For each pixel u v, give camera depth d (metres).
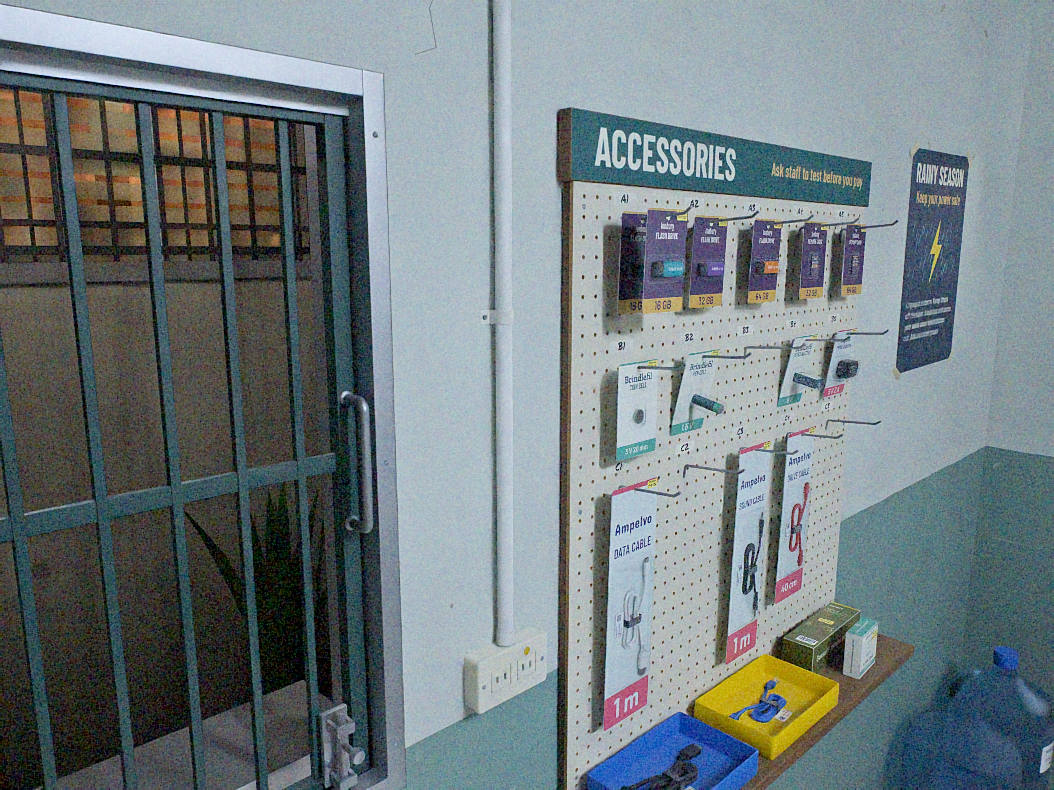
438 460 0.906
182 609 0.760
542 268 0.981
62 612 2.109
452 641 0.960
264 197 3.450
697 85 1.150
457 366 0.907
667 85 1.102
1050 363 2.224
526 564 1.033
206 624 2.395
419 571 0.909
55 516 0.672
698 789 1.153
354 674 0.905
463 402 0.921
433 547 0.918
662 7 1.072
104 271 2.050
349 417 0.854
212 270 2.244
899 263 1.745
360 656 0.907
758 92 1.264
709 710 1.293
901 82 1.627
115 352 2.114
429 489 0.903
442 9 0.828
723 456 1.301
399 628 0.899
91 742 2.206
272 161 3.428
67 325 2.026
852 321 1.572
